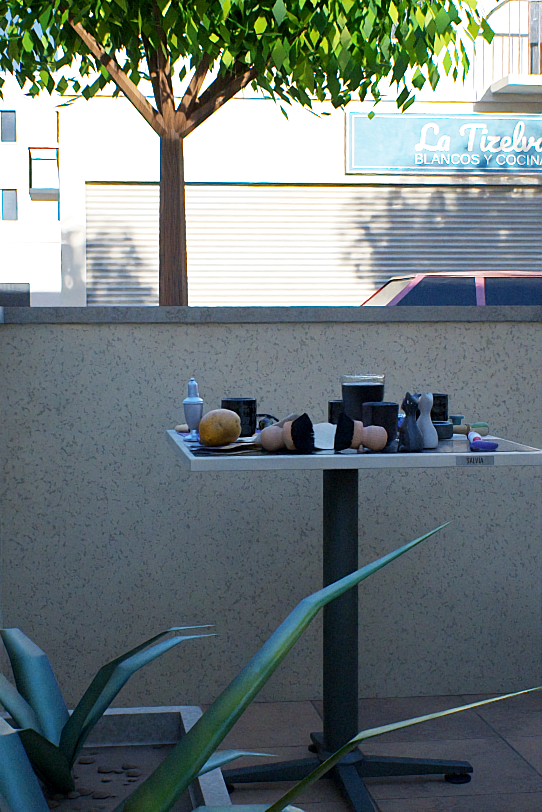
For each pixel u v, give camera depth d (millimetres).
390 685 3880
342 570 3086
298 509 3816
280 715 3709
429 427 2888
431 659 3890
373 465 2761
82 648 3764
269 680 3835
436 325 3834
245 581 3810
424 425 2888
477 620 3900
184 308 3728
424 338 3832
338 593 862
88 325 3714
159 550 3774
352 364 3811
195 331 3751
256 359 3776
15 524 3721
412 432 2823
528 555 3908
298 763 3126
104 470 3742
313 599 866
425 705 3799
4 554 3722
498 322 3856
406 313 3806
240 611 3813
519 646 3920
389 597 3864
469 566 3888
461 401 3856
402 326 3822
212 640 3808
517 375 3872
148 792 824
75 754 1829
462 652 3900
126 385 3736
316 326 3792
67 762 1780
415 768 3153
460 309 3824
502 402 3871
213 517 3788
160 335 3739
